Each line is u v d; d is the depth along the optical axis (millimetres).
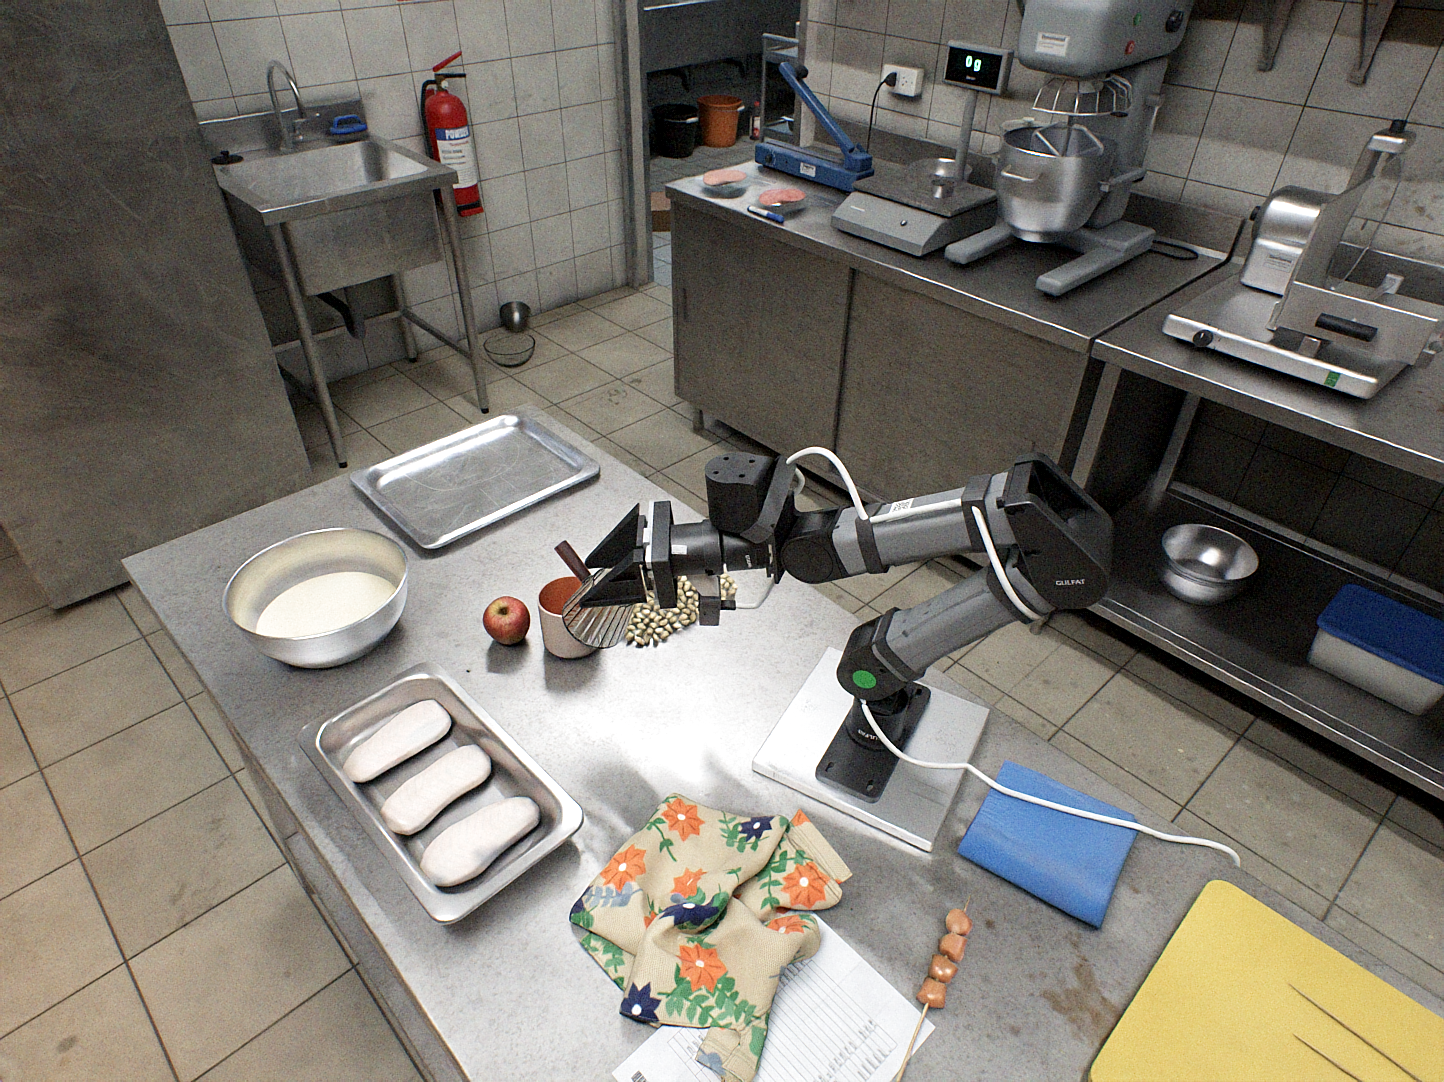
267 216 2528
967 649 2419
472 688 1150
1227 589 2186
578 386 3523
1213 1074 798
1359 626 2037
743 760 1067
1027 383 2173
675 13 5256
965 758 1052
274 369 2533
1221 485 2606
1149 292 2155
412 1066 1602
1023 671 2359
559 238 3927
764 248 2597
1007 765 1050
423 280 3586
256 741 1082
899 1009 846
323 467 3059
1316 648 2085
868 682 993
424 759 1062
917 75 2721
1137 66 2060
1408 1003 850
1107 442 2347
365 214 2757
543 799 989
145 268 2215
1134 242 2238
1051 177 2023
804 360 2665
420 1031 1454
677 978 837
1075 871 947
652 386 3530
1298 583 2339
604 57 3687
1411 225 2056
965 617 896
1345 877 1915
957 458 2424
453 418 3322
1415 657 1964
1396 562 2362
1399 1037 827
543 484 1505
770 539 927
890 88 2795
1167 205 2372
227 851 1927
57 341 2163
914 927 909
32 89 1935
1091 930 910
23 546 2314
